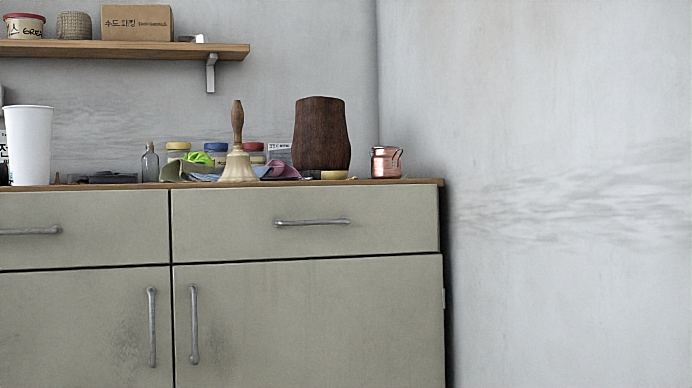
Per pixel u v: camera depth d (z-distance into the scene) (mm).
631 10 970
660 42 917
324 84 1954
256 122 1909
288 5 1930
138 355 1381
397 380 1508
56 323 1346
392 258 1505
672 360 909
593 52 1053
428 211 1525
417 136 1721
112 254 1370
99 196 1365
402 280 1510
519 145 1265
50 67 1785
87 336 1359
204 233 1412
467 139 1462
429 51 1639
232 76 1894
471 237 1455
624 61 987
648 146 945
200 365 1410
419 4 1689
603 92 1033
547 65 1172
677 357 901
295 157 1667
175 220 1399
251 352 1434
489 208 1378
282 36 1926
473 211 1444
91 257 1361
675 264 901
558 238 1154
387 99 1918
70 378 1351
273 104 1920
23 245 1332
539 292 1212
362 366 1489
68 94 1795
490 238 1377
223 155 1888
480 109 1404
